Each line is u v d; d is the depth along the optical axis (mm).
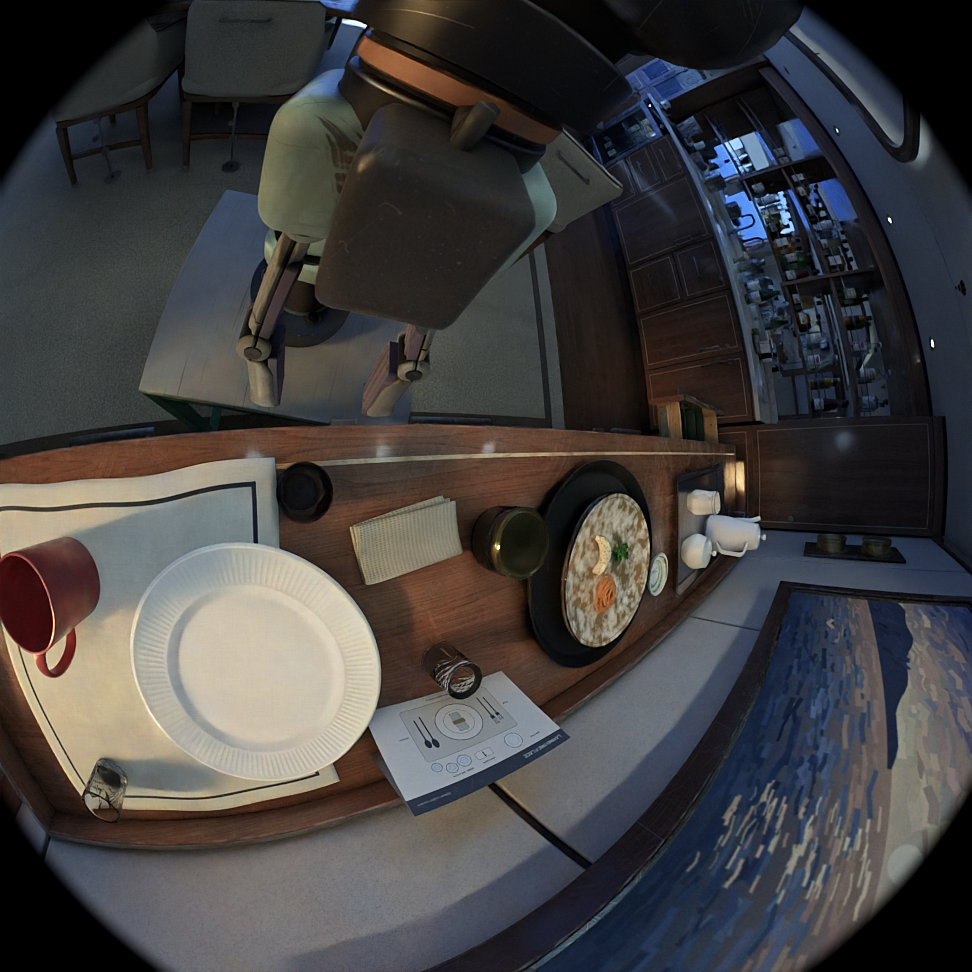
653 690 517
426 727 335
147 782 158
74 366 509
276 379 103
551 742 330
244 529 273
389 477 363
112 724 152
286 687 281
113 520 188
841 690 290
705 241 1551
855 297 1047
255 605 270
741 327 1529
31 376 373
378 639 353
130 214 516
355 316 491
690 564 763
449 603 407
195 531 243
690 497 801
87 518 168
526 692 487
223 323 368
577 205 994
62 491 147
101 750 130
